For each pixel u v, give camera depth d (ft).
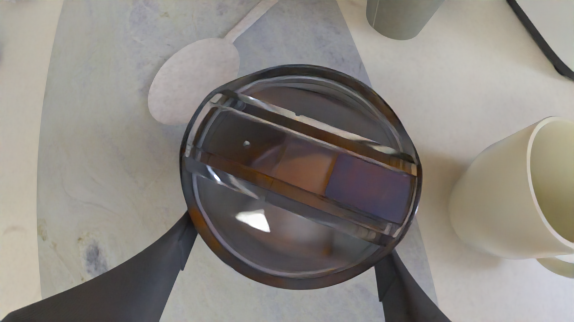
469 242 0.638
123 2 0.941
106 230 0.703
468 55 0.862
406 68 0.842
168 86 0.802
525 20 0.877
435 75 0.836
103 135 0.782
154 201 0.725
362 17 0.901
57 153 0.768
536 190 0.628
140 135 0.779
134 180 0.742
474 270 0.669
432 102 0.809
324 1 0.913
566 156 0.513
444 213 0.715
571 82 0.841
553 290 0.639
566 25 0.744
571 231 0.483
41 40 0.919
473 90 0.822
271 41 0.863
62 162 0.759
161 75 0.808
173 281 0.323
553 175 0.569
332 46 0.856
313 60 0.841
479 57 0.861
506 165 0.473
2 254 0.682
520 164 0.433
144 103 0.808
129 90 0.823
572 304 0.626
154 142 0.773
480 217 0.541
